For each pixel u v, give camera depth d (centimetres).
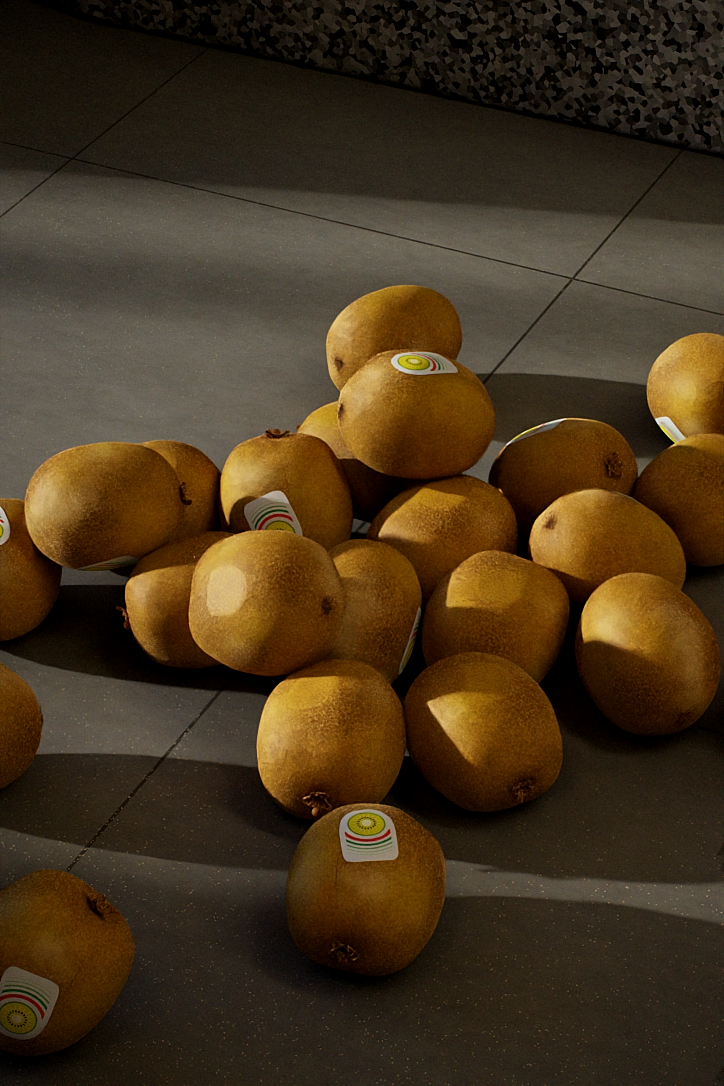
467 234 140.0
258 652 102.1
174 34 159.1
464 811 103.6
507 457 115.3
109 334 132.5
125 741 107.3
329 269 137.3
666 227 140.3
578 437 113.9
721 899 99.4
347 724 100.3
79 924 90.4
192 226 141.1
